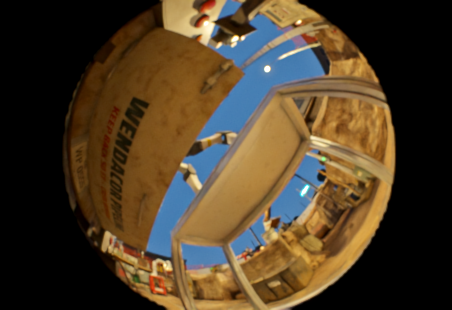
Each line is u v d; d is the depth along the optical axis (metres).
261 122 0.286
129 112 0.184
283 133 0.378
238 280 0.231
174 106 0.232
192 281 1.277
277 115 0.343
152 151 0.244
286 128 0.376
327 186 2.436
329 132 1.112
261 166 0.387
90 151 0.128
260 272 0.815
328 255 0.360
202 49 0.194
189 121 0.259
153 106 0.210
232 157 0.289
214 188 0.301
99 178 0.168
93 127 0.119
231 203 0.398
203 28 0.266
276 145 0.383
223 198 0.375
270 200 0.430
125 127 0.191
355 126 0.606
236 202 0.405
